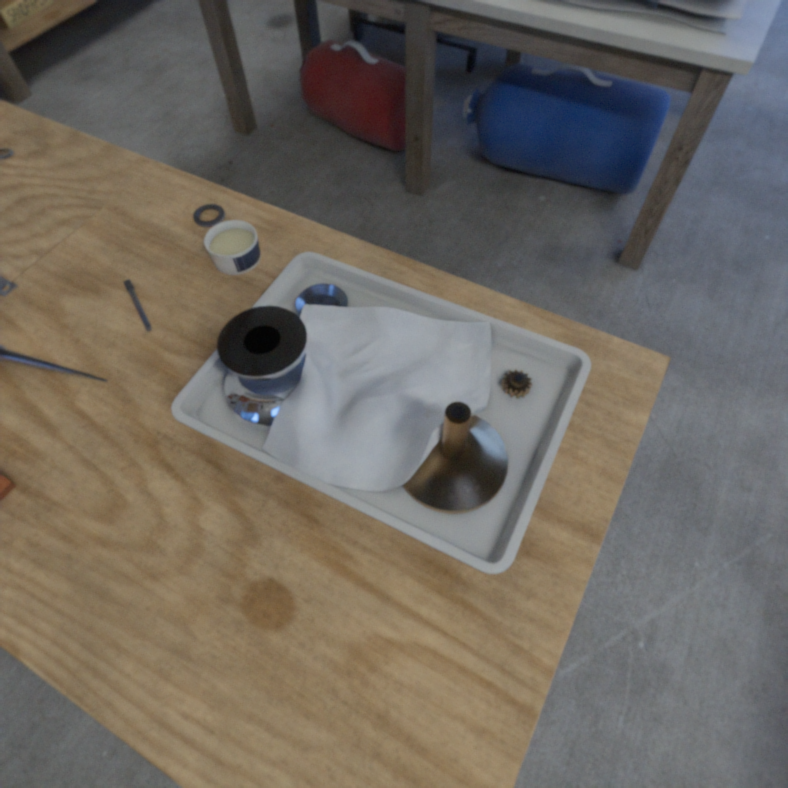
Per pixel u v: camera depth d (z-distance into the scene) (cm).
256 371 69.3
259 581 67.1
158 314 90.0
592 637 146.1
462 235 227.5
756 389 185.1
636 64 164.8
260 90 287.6
